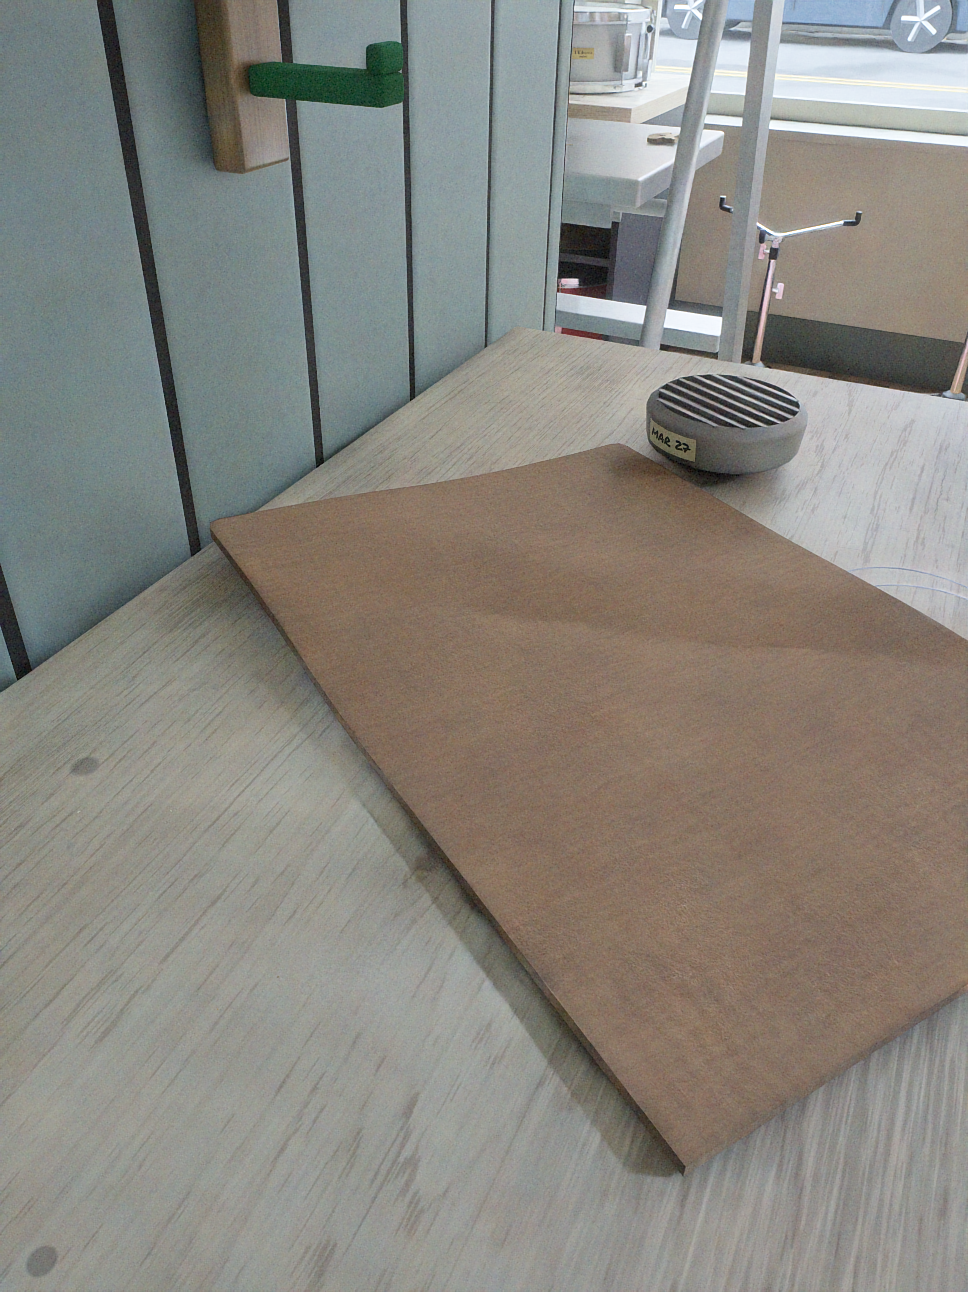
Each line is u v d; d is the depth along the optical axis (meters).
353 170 0.473
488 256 0.628
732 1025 0.239
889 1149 0.221
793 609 0.383
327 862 0.286
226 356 0.425
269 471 0.475
